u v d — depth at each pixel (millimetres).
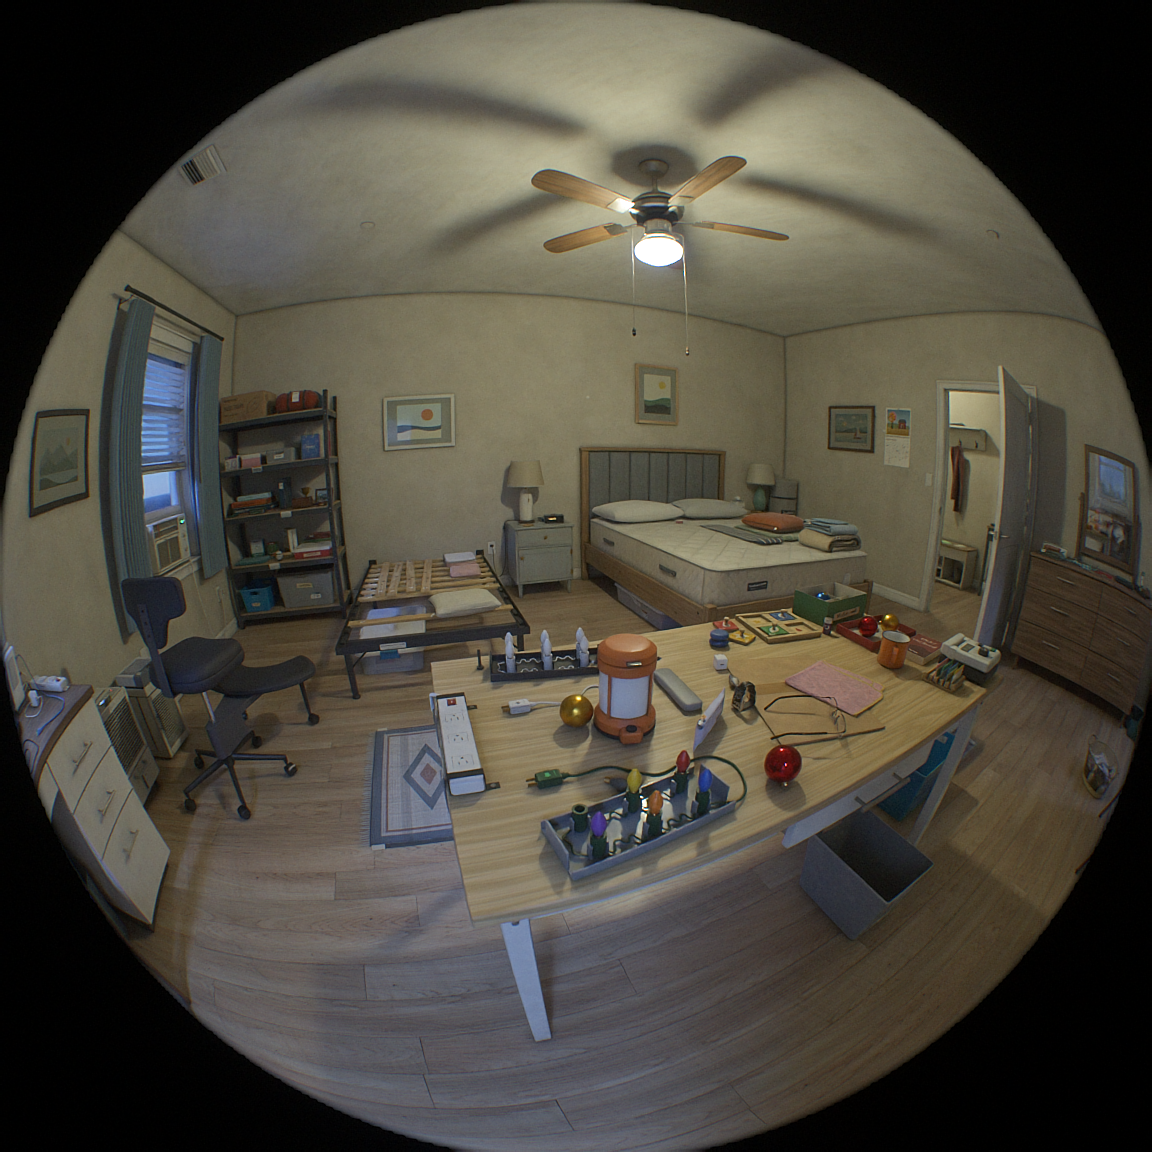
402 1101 411
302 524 3529
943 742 1464
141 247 979
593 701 944
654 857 536
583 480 4222
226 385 2841
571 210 2079
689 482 4595
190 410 2242
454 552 4068
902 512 3546
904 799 1262
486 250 2601
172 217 939
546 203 1984
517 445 3999
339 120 891
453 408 3700
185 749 1592
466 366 3654
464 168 1536
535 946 991
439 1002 776
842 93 617
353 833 1351
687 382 4363
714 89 882
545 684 1015
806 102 797
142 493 1603
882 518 3787
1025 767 1304
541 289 3506
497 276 3129
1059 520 1983
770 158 1321
